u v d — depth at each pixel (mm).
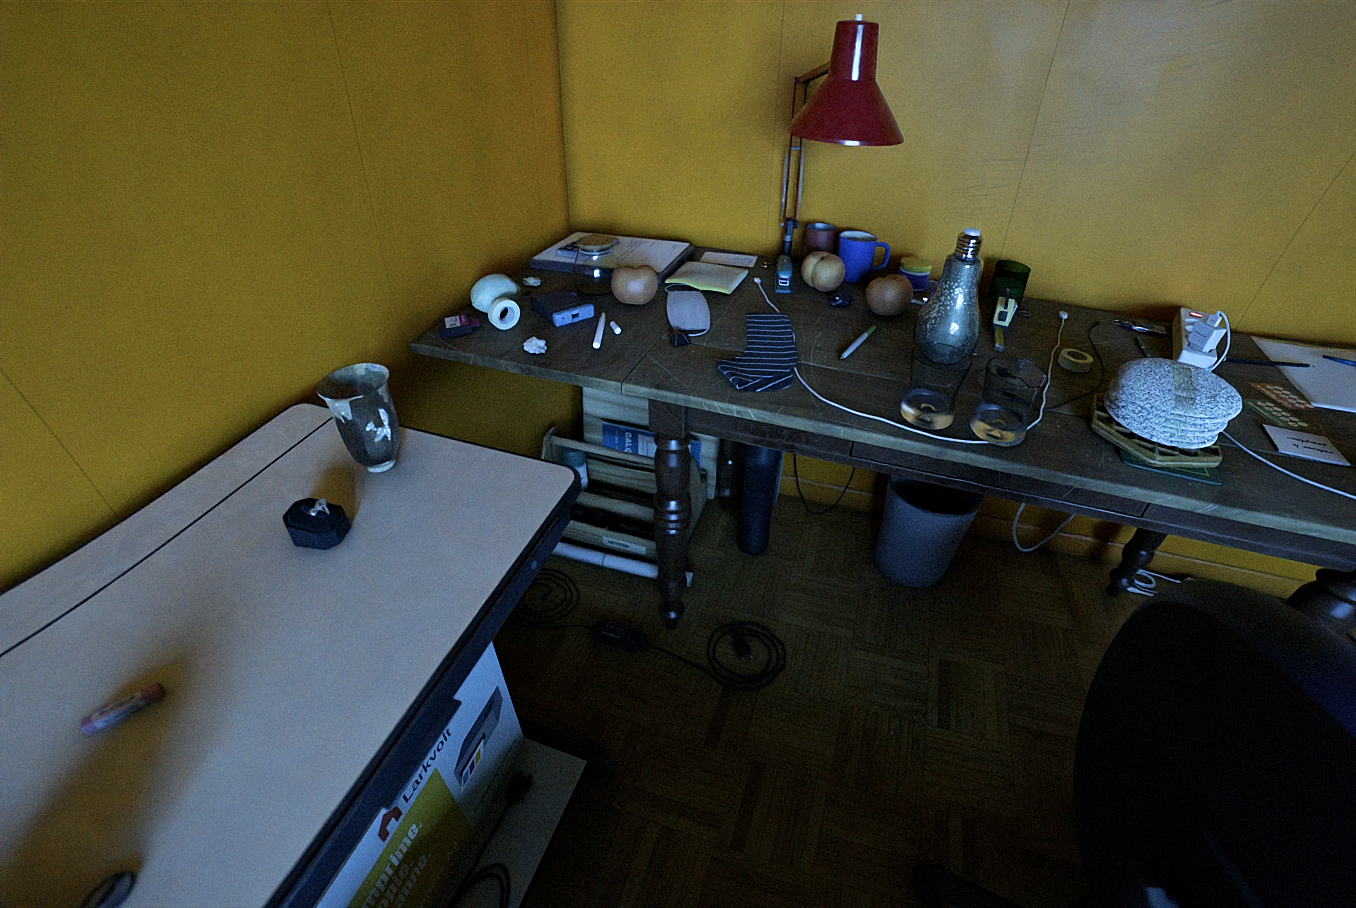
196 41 621
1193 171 1056
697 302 1171
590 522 1715
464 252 1183
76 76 537
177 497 645
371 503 646
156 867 351
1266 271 1100
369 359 994
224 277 712
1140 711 525
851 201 1315
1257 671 391
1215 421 708
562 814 960
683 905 936
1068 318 1174
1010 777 1103
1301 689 362
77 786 389
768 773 1131
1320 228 1040
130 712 431
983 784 1095
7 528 550
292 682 460
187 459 709
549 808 968
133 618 505
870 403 895
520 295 1225
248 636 495
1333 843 345
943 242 1295
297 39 730
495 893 855
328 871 366
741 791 1101
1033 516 1588
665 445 1093
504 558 584
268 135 725
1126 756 537
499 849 909
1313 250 1060
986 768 1121
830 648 1375
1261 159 1014
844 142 855
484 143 1161
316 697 451
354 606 529
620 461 1784
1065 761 1124
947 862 982
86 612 509
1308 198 1023
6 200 509
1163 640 498
